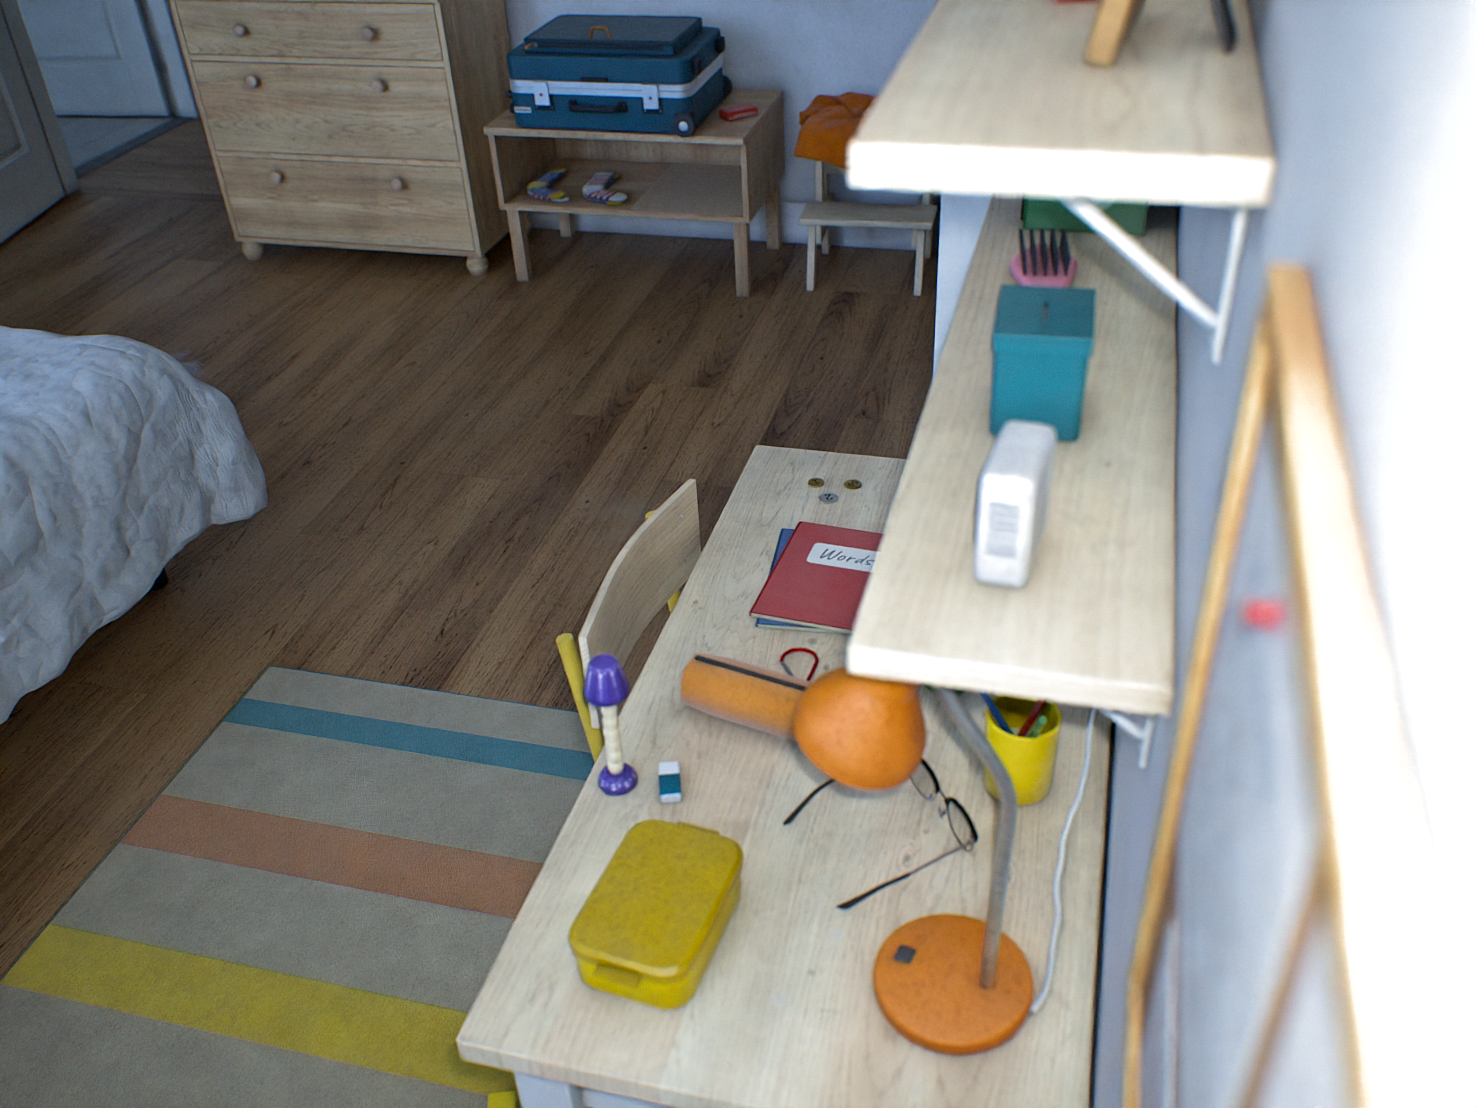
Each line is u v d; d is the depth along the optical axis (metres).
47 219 4.917
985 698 1.320
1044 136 0.653
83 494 2.409
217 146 4.259
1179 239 1.338
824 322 3.891
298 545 3.043
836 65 4.051
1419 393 0.301
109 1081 1.908
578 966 1.193
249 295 4.247
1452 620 0.255
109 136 5.737
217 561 3.004
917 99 0.713
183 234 4.725
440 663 2.666
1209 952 0.454
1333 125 0.465
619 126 3.804
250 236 4.432
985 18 0.850
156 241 4.680
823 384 3.573
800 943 1.221
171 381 2.615
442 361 3.792
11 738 2.538
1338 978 0.271
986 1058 1.115
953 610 0.868
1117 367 1.136
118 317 4.151
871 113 0.696
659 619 2.753
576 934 1.166
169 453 2.608
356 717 2.535
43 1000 2.029
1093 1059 1.154
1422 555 0.282
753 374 3.640
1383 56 0.390
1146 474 0.994
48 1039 1.971
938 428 1.064
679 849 1.242
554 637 2.719
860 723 0.997
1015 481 0.833
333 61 3.985
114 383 2.493
